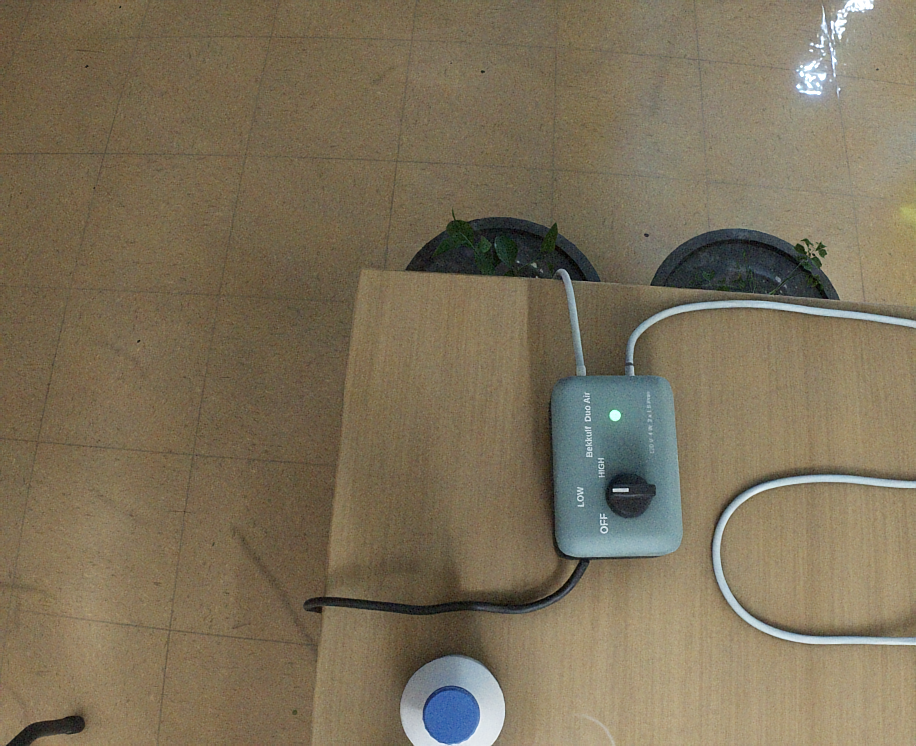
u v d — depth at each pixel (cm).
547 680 57.2
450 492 61.3
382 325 65.2
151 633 134.0
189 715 130.0
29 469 142.3
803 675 57.2
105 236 156.4
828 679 57.1
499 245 116.3
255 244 155.8
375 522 60.6
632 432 55.9
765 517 60.8
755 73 169.0
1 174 161.0
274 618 135.1
